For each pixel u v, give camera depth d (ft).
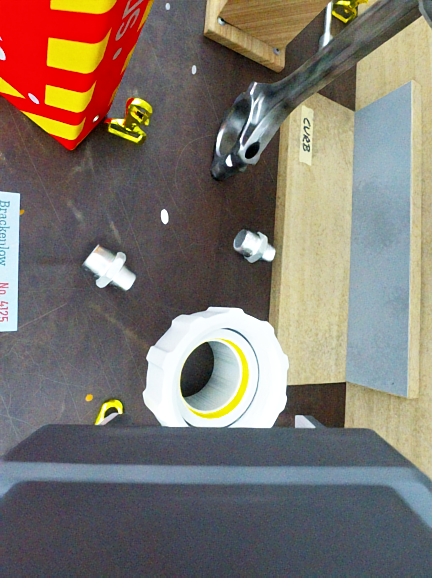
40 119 0.836
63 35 0.538
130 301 0.972
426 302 1.129
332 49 0.710
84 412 0.896
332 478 0.224
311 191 1.262
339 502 0.203
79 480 0.221
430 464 1.055
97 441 0.264
